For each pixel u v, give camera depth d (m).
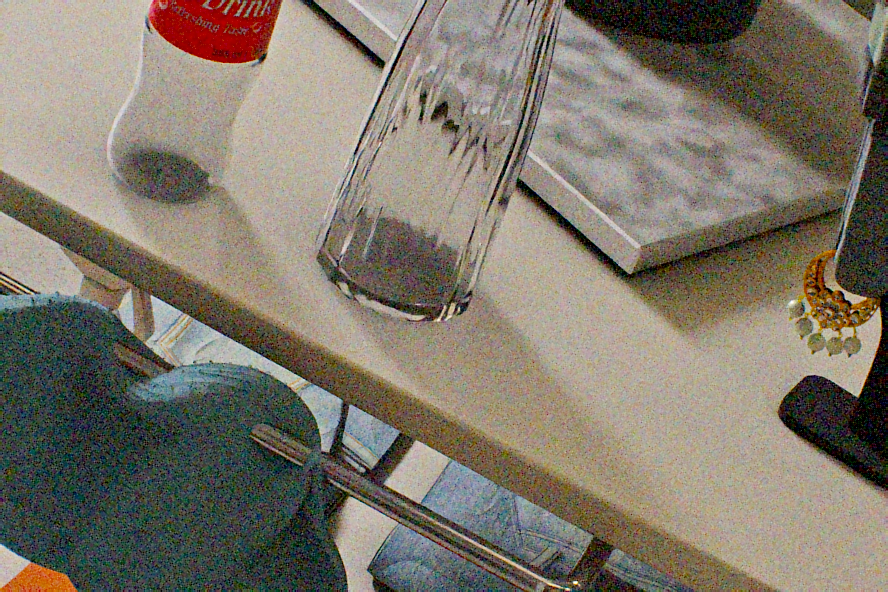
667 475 1.031
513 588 1.783
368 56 1.251
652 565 1.008
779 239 1.234
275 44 1.230
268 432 1.016
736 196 1.211
